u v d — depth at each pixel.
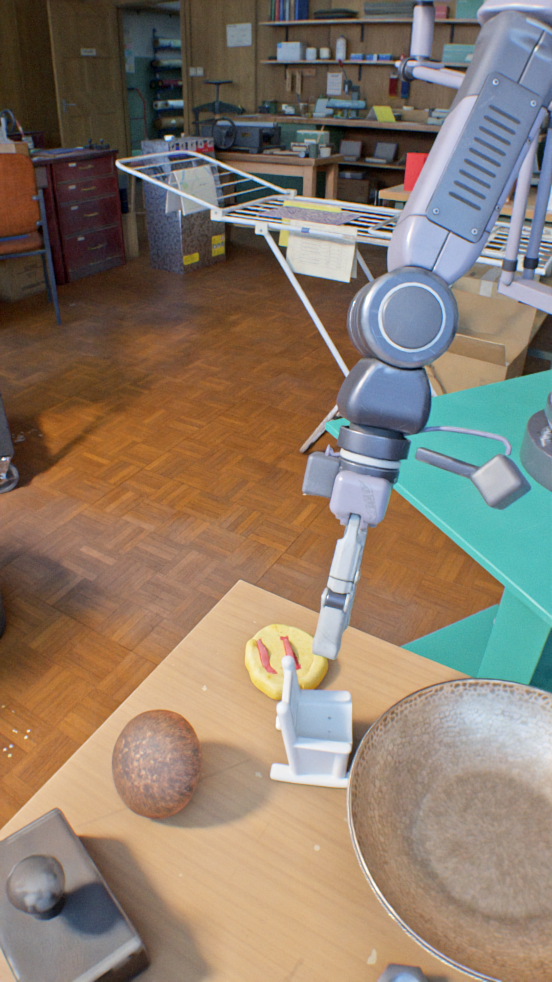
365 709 0.480
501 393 1.010
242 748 0.450
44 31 6.259
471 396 0.998
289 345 3.050
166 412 2.442
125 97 6.982
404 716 0.437
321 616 0.384
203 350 2.984
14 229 2.934
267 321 3.341
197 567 1.686
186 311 3.472
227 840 0.391
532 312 2.367
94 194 3.902
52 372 2.763
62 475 2.057
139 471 2.083
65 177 3.661
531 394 1.010
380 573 1.674
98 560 1.703
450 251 0.348
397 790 0.410
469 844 0.386
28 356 2.922
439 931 0.327
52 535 1.790
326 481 0.392
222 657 0.523
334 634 0.383
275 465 2.125
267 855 0.383
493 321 2.456
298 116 5.595
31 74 6.319
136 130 7.911
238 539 1.790
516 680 0.989
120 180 7.300
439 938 0.320
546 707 0.439
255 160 4.118
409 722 0.438
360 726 0.467
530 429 0.813
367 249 4.802
